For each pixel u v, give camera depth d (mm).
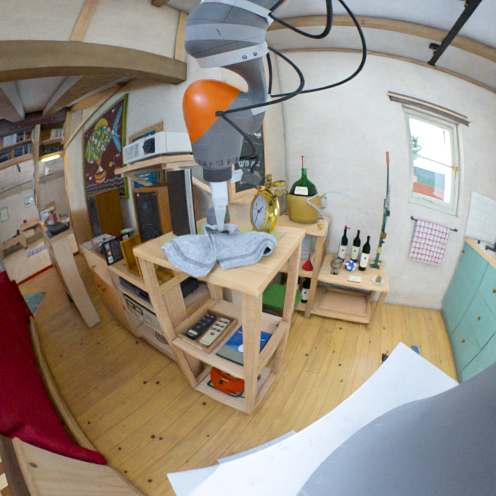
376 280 1229
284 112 1469
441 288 1130
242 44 165
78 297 1303
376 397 119
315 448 84
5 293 659
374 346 1126
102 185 1615
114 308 1315
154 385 980
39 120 1495
